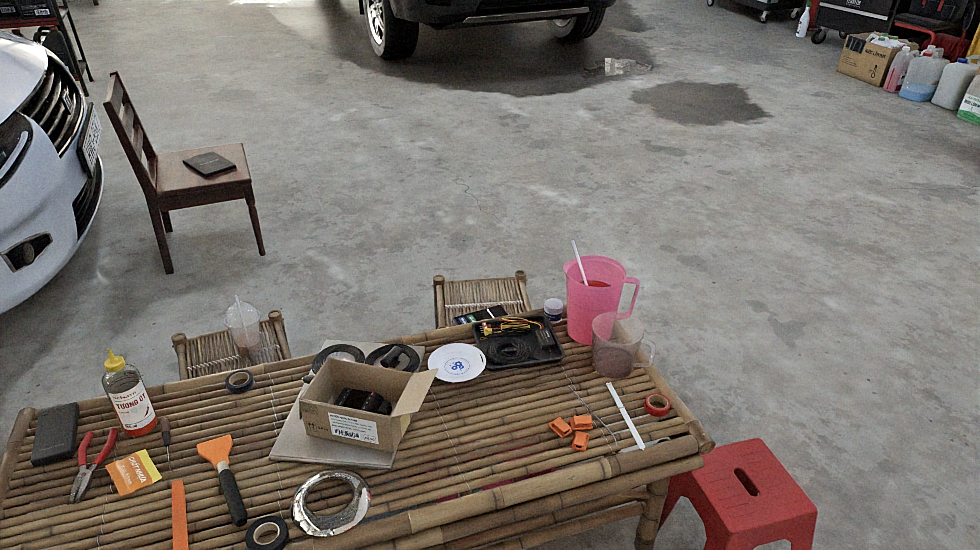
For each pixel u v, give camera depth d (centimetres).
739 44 562.8
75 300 249.6
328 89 458.1
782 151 371.3
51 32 423.5
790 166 354.5
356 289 256.6
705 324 239.2
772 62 518.2
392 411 137.5
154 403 142.7
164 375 215.3
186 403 143.8
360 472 127.3
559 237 290.6
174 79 475.2
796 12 632.4
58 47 426.9
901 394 209.5
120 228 295.4
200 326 236.8
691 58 526.5
